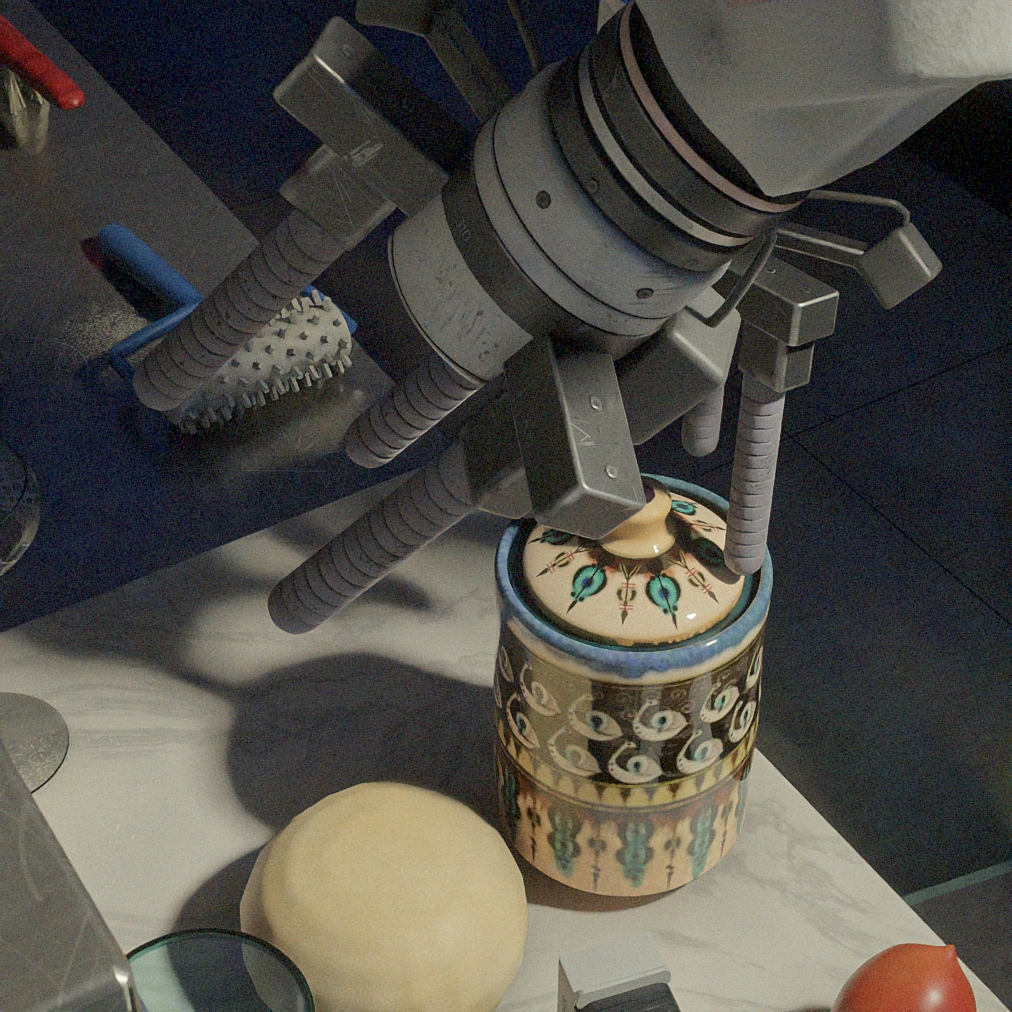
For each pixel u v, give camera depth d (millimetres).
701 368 504
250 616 1044
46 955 313
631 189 458
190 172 1437
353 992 809
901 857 2098
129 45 3459
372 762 967
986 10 396
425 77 3372
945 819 2137
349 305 2864
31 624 1039
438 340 496
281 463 1186
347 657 1021
